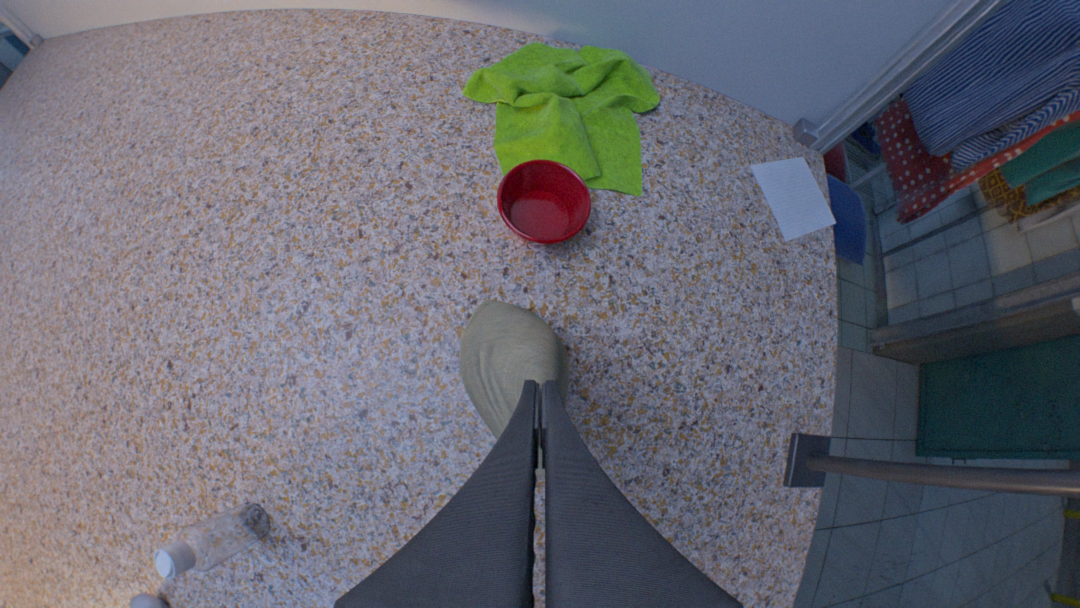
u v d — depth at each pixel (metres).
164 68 0.368
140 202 0.315
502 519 0.075
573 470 0.089
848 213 1.266
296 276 0.327
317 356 0.311
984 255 0.937
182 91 0.361
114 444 0.241
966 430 1.033
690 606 0.054
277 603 0.238
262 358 0.302
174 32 0.389
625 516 0.075
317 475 0.283
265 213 0.337
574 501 0.080
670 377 0.350
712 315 0.373
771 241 0.409
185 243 0.315
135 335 0.278
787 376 0.367
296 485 0.277
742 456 0.338
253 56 0.389
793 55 0.363
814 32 0.321
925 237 1.228
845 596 1.065
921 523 1.195
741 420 0.348
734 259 0.394
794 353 0.376
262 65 0.386
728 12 0.343
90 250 0.286
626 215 0.389
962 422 1.068
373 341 0.323
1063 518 1.364
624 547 0.068
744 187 0.424
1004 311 0.747
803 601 1.051
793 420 0.355
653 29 0.398
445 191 0.369
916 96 0.744
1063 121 0.342
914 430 1.324
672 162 0.416
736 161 0.433
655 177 0.407
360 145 0.371
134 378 0.267
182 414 0.271
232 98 0.368
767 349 0.372
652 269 0.377
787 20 0.322
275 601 0.238
